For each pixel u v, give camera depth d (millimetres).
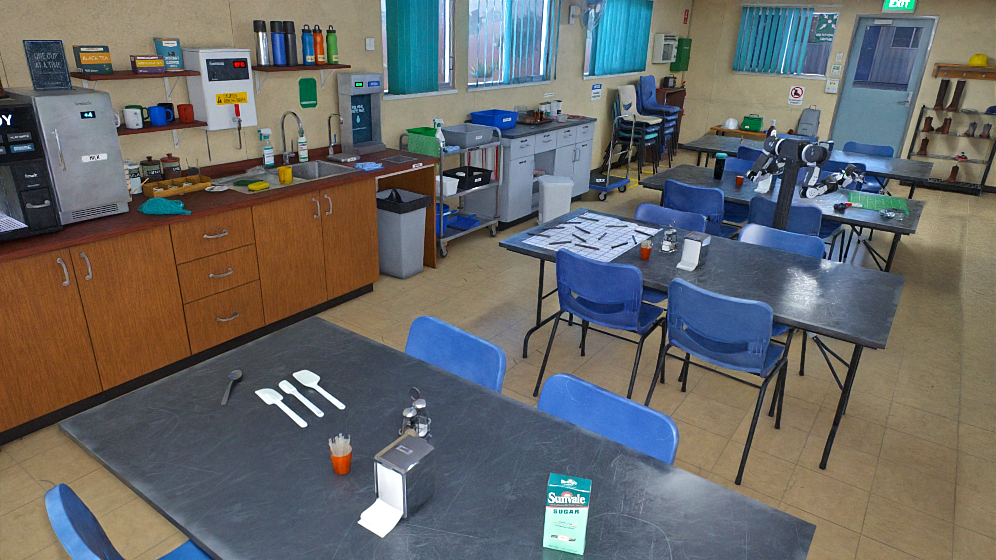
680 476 1635
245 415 1816
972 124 7737
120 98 3345
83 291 2844
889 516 2574
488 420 1835
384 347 2219
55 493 1379
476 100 5824
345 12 4385
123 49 3298
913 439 3072
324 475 1591
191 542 1734
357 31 4511
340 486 1556
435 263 4944
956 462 2917
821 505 2620
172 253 3142
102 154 2886
